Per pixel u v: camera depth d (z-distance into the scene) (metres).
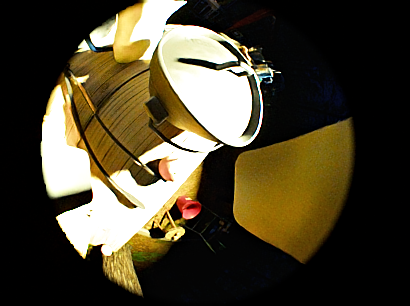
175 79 0.066
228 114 0.114
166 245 1.124
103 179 0.103
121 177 0.136
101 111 0.084
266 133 3.518
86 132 0.062
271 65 3.086
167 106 0.072
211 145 0.273
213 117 0.100
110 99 0.092
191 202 1.037
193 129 0.086
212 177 1.518
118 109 0.113
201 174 1.354
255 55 0.416
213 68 0.085
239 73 0.109
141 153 0.162
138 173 0.162
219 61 0.087
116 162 0.128
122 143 0.134
